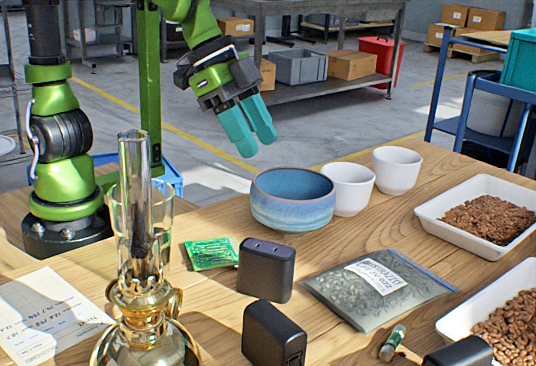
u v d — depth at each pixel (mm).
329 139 3859
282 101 3996
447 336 554
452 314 587
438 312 646
